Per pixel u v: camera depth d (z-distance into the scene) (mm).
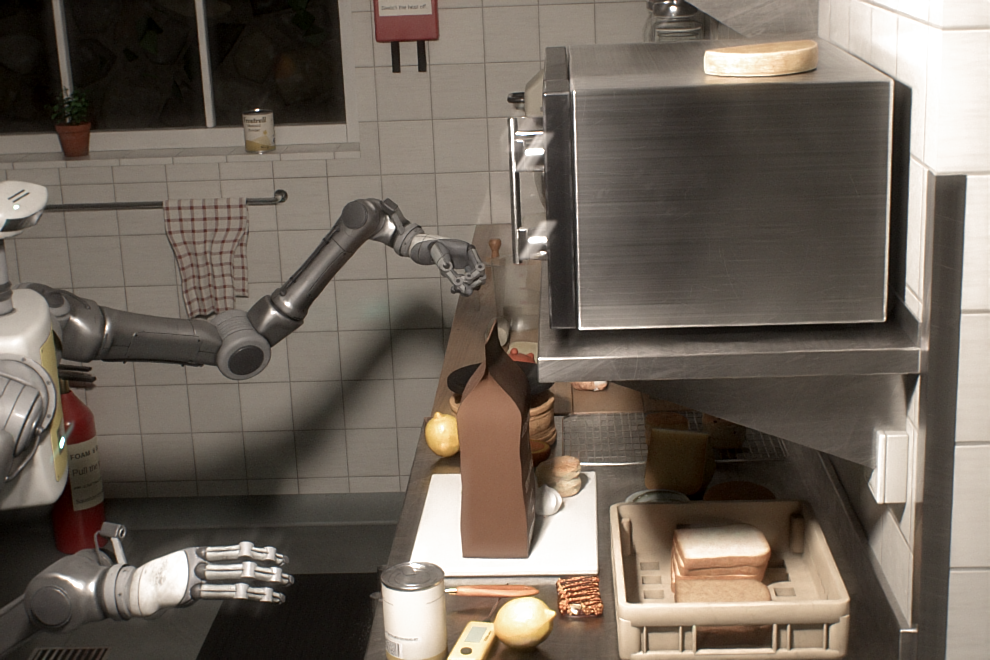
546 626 1871
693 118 1692
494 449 2078
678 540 2034
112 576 1766
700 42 2124
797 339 1741
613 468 2470
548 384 2542
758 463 2466
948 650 1749
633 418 2698
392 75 4206
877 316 1745
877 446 1777
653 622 1811
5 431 2084
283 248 4352
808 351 1698
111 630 3966
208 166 4295
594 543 2163
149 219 4343
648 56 1979
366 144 4261
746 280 1740
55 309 2547
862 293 1739
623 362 1709
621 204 1721
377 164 4275
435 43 4178
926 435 1678
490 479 2091
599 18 4143
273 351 4437
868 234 1720
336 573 4239
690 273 1740
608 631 1932
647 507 2104
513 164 1850
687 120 1692
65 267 4392
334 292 4382
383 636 1943
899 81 1763
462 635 1898
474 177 4275
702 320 1754
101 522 4455
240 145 4424
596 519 2247
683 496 2289
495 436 2073
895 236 1808
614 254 1737
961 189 1602
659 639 1825
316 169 4286
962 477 1691
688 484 2320
